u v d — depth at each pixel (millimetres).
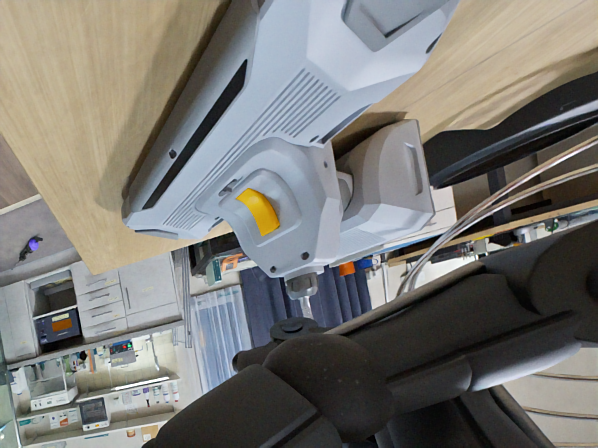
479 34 134
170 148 130
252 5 81
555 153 1654
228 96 103
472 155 212
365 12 81
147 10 89
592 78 170
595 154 1521
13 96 106
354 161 180
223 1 92
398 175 173
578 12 136
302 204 146
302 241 155
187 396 2324
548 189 1704
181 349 2312
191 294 2270
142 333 1770
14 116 115
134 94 119
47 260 1992
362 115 176
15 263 1975
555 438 1822
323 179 138
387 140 172
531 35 143
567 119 180
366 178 170
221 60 95
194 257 2058
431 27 89
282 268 172
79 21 88
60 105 115
